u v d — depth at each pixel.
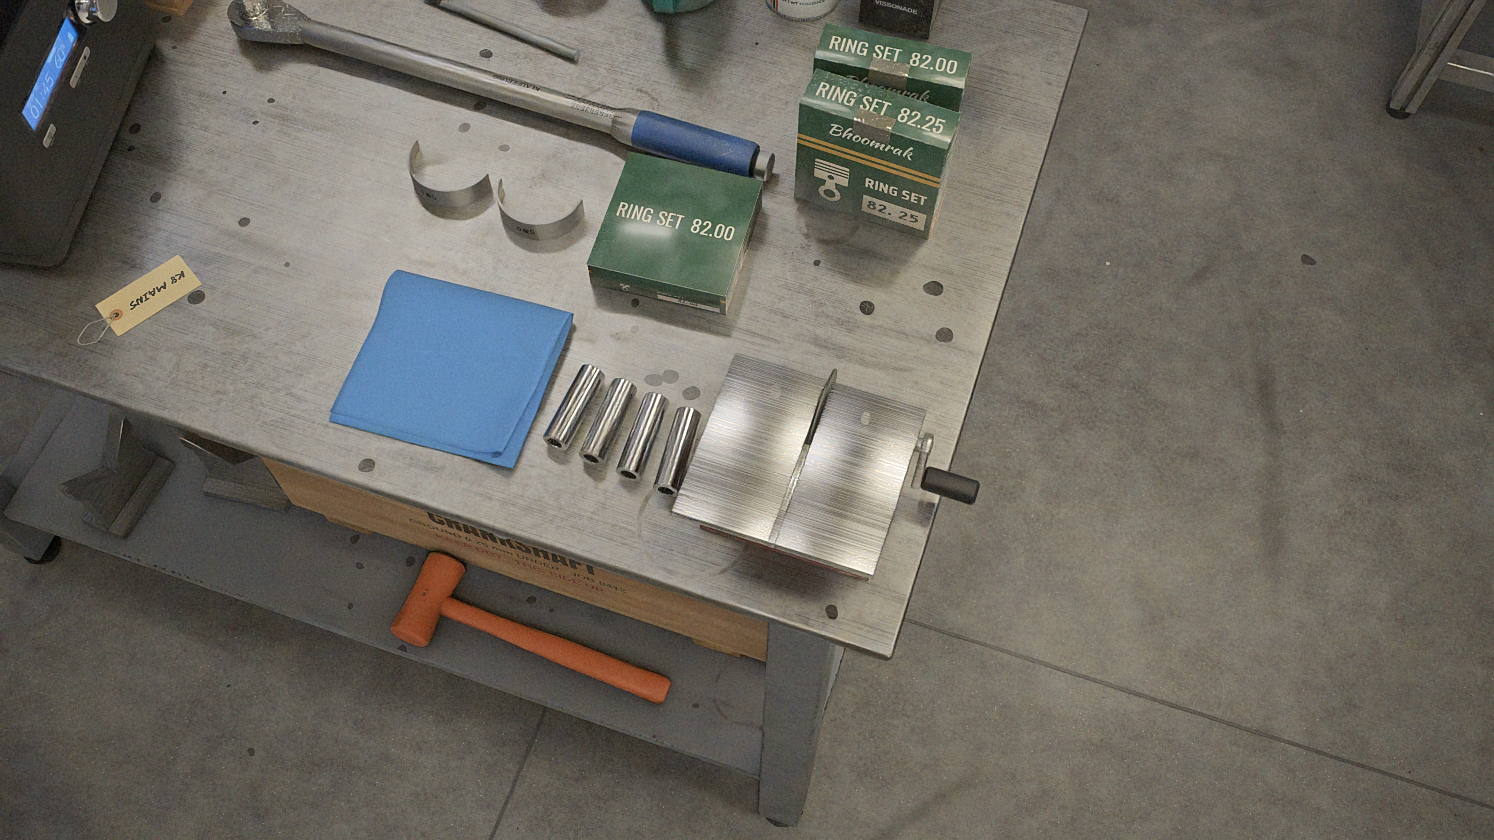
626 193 1.054
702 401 1.006
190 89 1.136
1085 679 1.819
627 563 0.947
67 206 1.035
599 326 1.034
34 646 1.828
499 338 1.014
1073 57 1.160
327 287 1.048
